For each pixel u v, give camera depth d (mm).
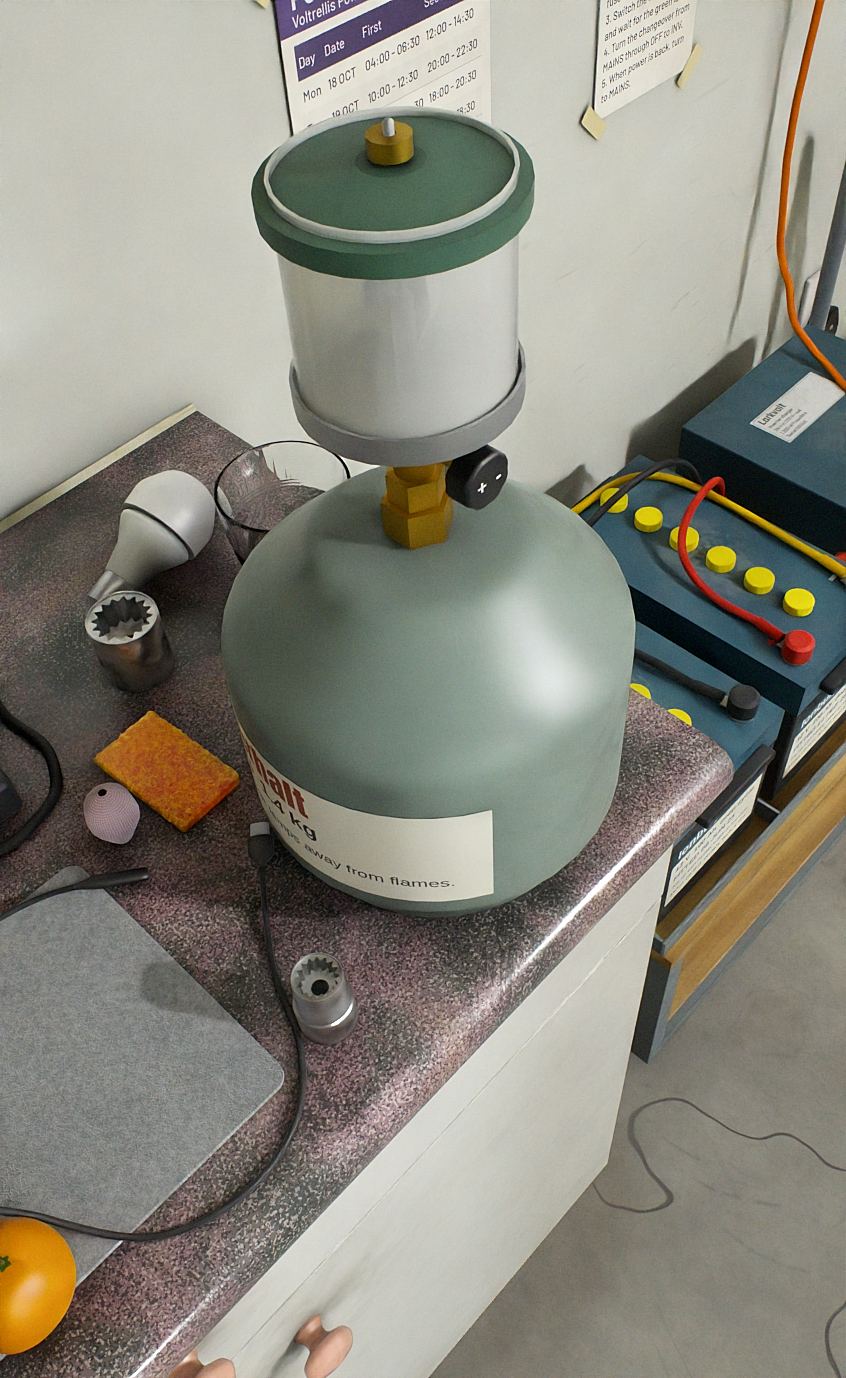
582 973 800
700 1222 1353
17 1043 597
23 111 699
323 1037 584
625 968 885
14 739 724
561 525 553
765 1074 1455
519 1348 1283
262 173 408
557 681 516
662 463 1321
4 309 759
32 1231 499
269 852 651
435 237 375
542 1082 882
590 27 1028
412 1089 582
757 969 1541
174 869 660
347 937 628
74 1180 553
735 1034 1489
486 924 628
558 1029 833
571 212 1150
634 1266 1328
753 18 1203
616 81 1089
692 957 1437
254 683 535
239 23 774
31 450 832
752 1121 1421
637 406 1461
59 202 748
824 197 1535
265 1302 668
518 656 509
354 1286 794
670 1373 1261
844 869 1626
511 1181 989
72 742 720
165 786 687
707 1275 1318
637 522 1287
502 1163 928
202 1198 549
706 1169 1389
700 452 1418
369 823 540
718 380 1591
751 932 1466
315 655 515
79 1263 530
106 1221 541
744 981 1532
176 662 756
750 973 1539
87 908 643
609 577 557
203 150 806
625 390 1417
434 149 402
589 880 643
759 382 1457
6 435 811
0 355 774
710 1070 1462
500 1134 871
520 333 1195
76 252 775
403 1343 1016
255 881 652
